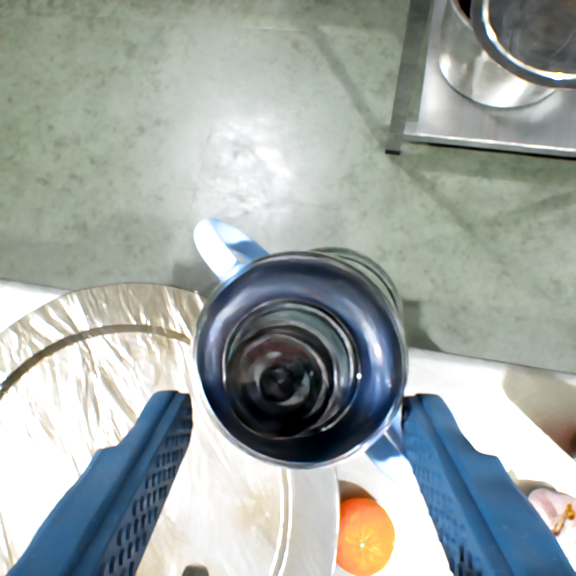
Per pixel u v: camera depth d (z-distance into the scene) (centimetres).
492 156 145.7
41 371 37.8
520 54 111.9
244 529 33.2
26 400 37.3
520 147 134.7
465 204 142.8
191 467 34.7
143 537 10.6
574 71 109.3
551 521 41.5
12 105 170.3
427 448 12.1
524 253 137.3
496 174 144.2
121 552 9.2
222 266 15.8
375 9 163.8
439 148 148.3
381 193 146.6
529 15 114.2
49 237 155.4
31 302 56.1
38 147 164.6
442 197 144.2
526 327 132.1
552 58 110.7
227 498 33.9
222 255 15.8
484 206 142.1
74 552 8.4
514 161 144.6
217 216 150.7
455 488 10.2
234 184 152.9
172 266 148.1
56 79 171.1
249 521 33.3
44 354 37.9
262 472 34.1
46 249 154.4
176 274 147.3
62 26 177.0
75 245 153.6
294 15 166.8
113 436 35.8
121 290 38.1
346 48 161.1
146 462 11.1
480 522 9.2
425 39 158.7
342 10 165.2
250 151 155.3
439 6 147.8
